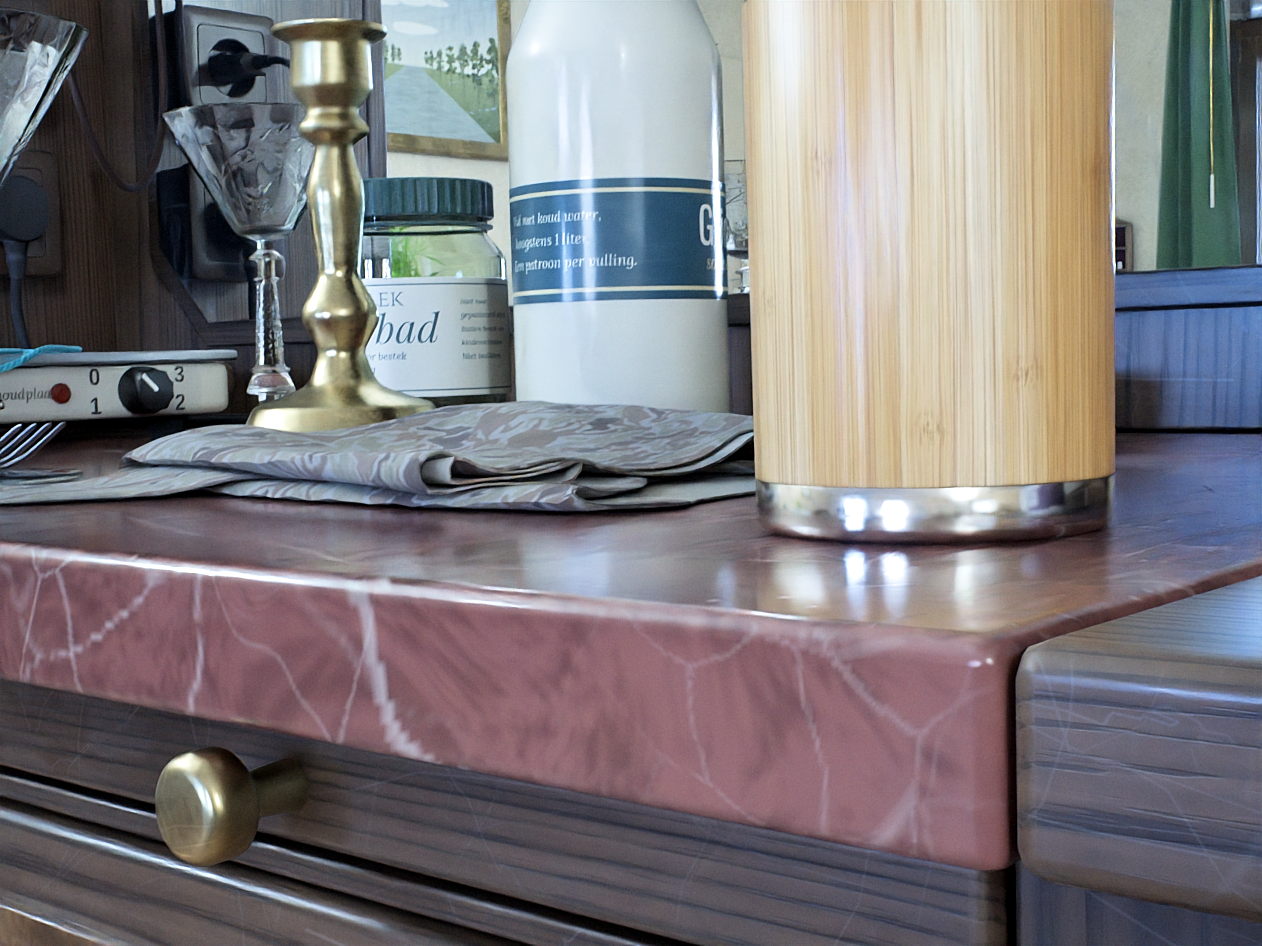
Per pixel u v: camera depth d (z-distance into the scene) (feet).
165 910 1.248
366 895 1.114
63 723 1.322
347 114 2.248
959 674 0.736
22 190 3.585
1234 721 0.659
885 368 1.070
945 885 0.817
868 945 0.849
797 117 1.093
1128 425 2.382
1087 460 1.099
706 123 2.389
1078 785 0.704
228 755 1.087
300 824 1.138
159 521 1.387
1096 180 1.096
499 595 0.924
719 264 2.425
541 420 1.893
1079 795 0.704
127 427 3.611
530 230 2.389
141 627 1.138
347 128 2.238
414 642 0.963
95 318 3.963
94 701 1.291
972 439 1.064
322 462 1.490
